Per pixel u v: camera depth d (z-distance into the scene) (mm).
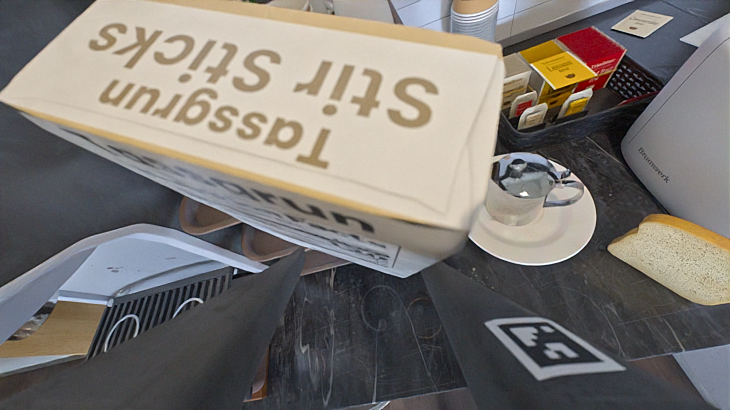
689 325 279
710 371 677
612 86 444
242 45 58
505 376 54
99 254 331
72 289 374
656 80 376
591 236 328
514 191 308
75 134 59
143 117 52
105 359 52
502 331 64
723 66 240
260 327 77
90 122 53
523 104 422
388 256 86
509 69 450
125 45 62
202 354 55
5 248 166
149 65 58
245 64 56
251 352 71
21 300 171
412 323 357
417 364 331
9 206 172
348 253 124
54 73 59
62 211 198
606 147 404
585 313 309
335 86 52
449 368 320
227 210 113
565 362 53
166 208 282
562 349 57
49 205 192
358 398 331
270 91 52
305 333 392
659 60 457
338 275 425
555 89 429
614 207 358
